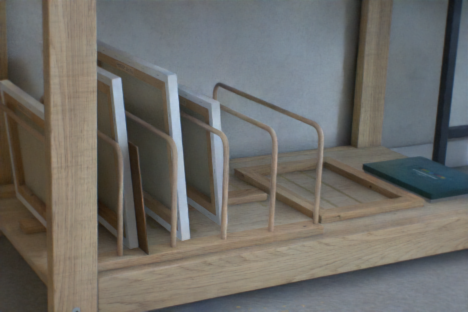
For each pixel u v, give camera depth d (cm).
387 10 268.2
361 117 274.1
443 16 285.5
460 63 294.1
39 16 224.1
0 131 221.8
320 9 262.9
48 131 166.0
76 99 165.8
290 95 265.8
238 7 249.9
